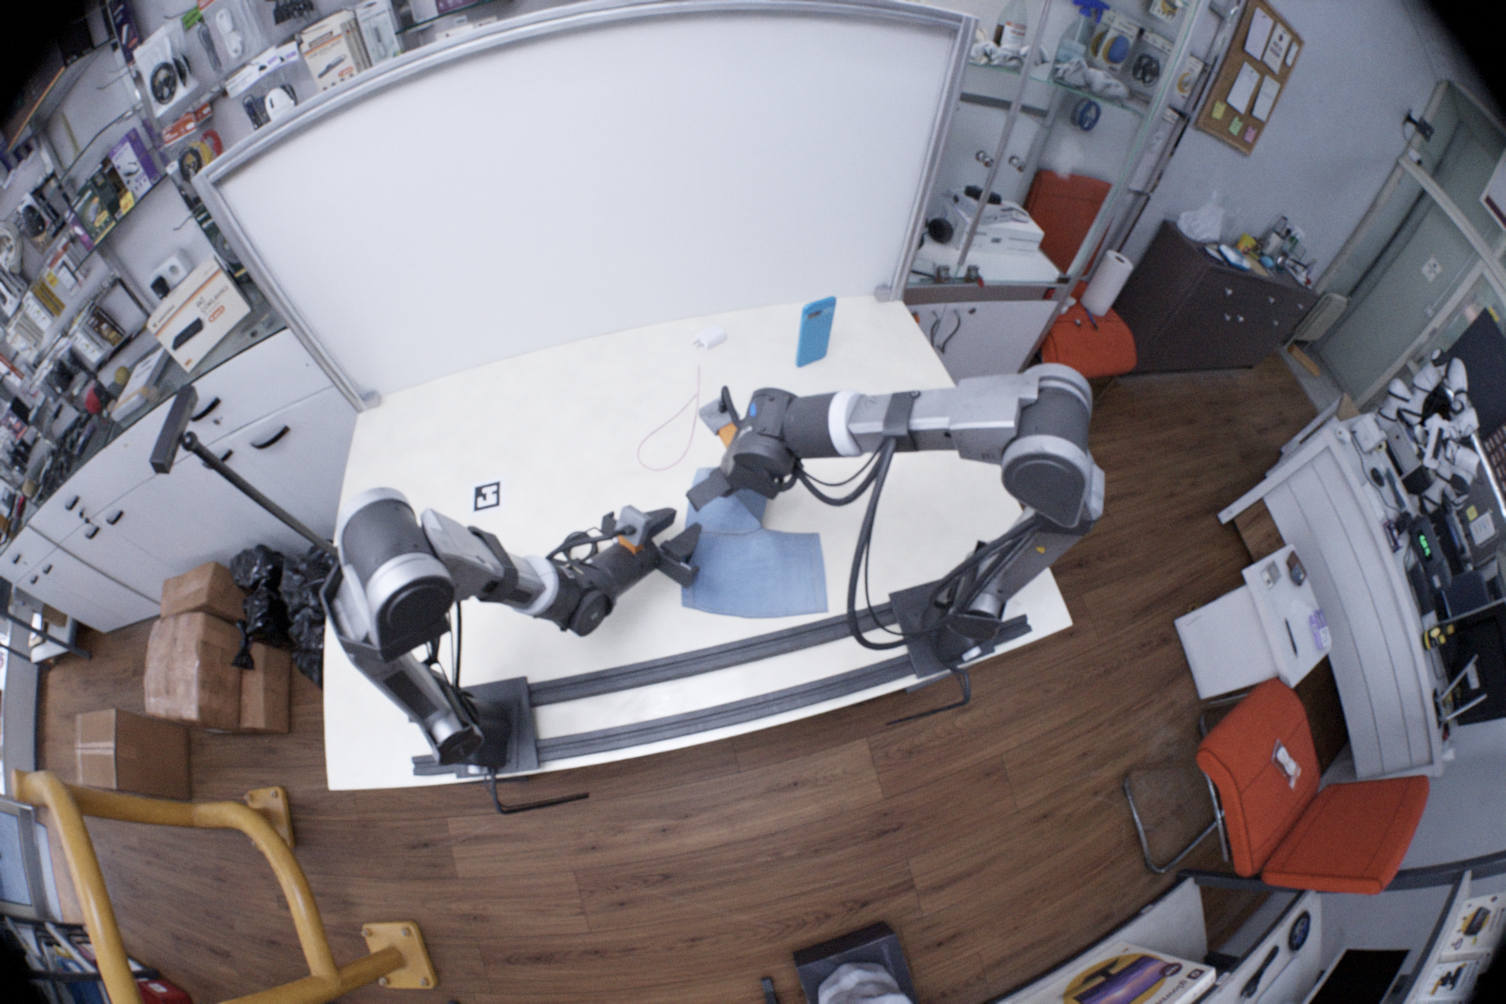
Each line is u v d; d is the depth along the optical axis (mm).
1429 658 631
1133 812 1175
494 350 893
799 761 1300
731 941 1066
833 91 593
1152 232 1528
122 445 619
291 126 341
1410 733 652
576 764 602
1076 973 881
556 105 520
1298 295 1528
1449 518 952
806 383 898
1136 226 1497
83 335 451
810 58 537
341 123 397
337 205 504
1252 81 734
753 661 668
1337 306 1934
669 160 656
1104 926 1024
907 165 739
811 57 535
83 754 594
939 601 560
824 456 423
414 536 286
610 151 614
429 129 475
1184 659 1420
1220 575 1575
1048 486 300
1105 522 1666
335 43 421
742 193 743
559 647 673
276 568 1184
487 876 1098
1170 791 1210
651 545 608
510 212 652
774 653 653
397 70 364
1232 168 1157
